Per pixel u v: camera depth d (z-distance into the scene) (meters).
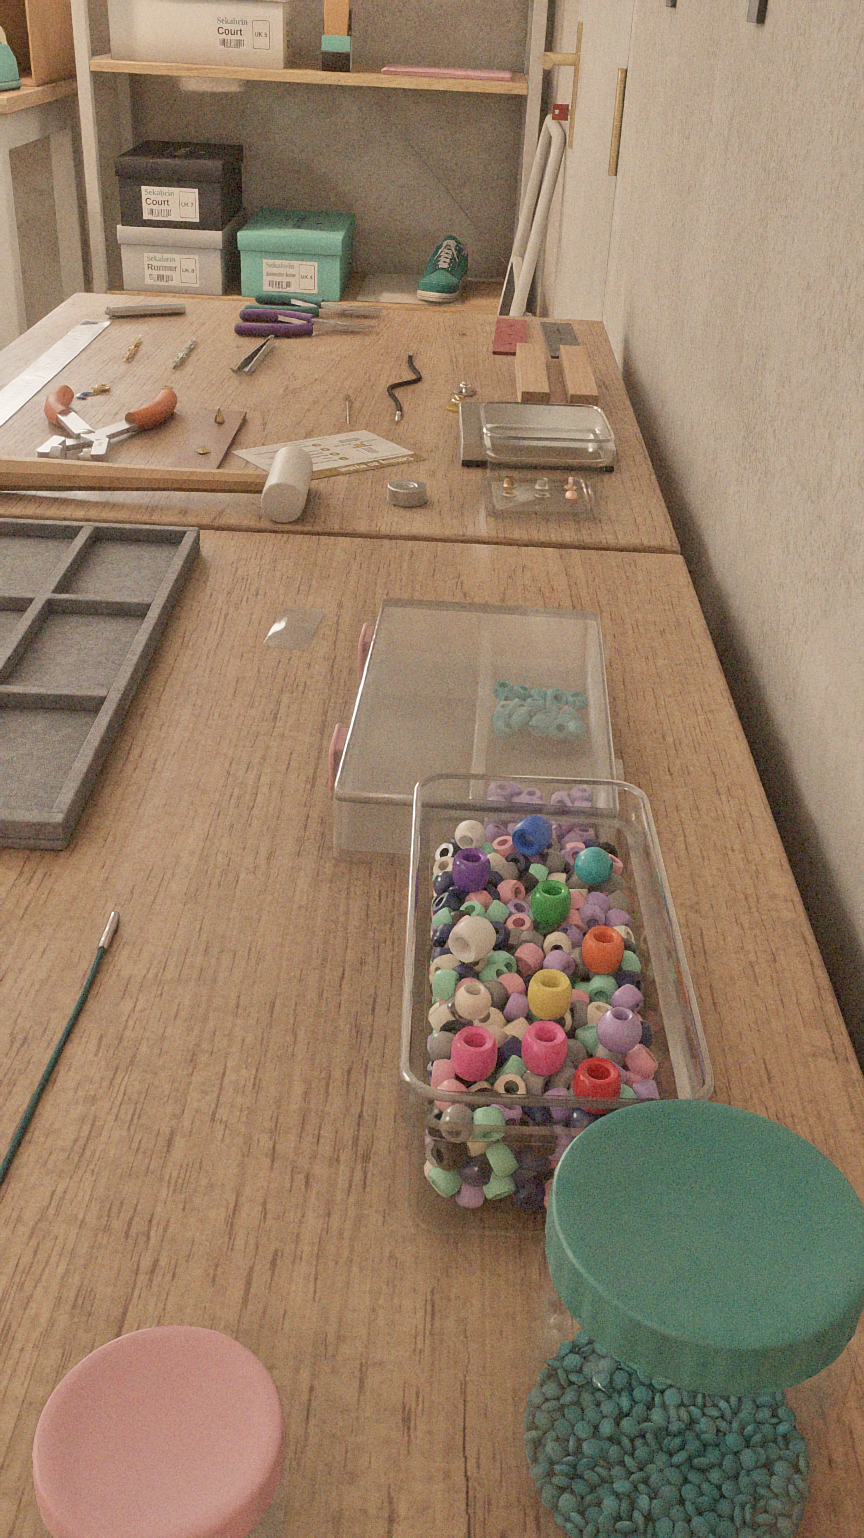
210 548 0.757
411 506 0.830
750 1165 0.275
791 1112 0.396
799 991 0.444
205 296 2.833
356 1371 0.317
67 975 0.435
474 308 2.848
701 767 0.569
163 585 0.676
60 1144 0.373
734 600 0.736
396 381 1.084
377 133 3.025
